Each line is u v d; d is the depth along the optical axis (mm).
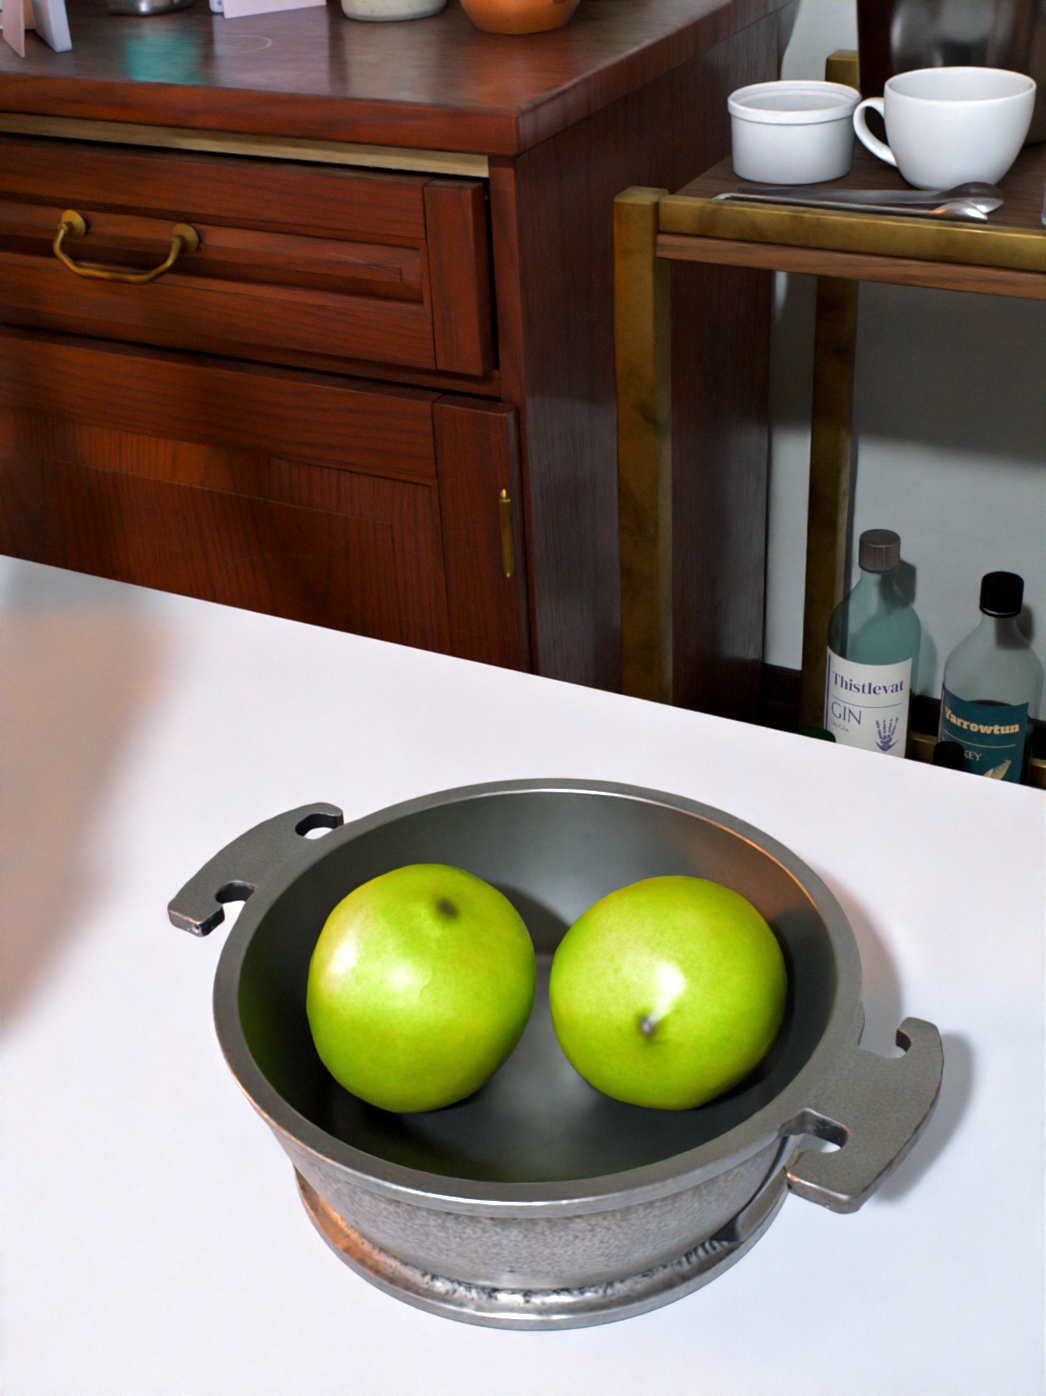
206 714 736
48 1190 517
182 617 808
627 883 571
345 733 718
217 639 789
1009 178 1202
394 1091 495
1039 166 1222
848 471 1637
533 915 579
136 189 1260
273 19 1377
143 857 653
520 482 1250
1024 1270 475
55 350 1372
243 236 1245
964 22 1202
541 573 1301
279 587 1386
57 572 853
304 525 1342
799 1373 452
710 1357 457
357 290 1224
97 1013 581
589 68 1183
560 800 568
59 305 1348
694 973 480
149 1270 490
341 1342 467
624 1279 469
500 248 1172
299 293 1242
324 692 746
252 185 1213
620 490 1238
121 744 720
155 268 1299
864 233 1074
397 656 769
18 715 743
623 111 1266
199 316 1290
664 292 1167
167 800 684
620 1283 469
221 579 1411
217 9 1408
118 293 1315
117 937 614
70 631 802
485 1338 465
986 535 1667
